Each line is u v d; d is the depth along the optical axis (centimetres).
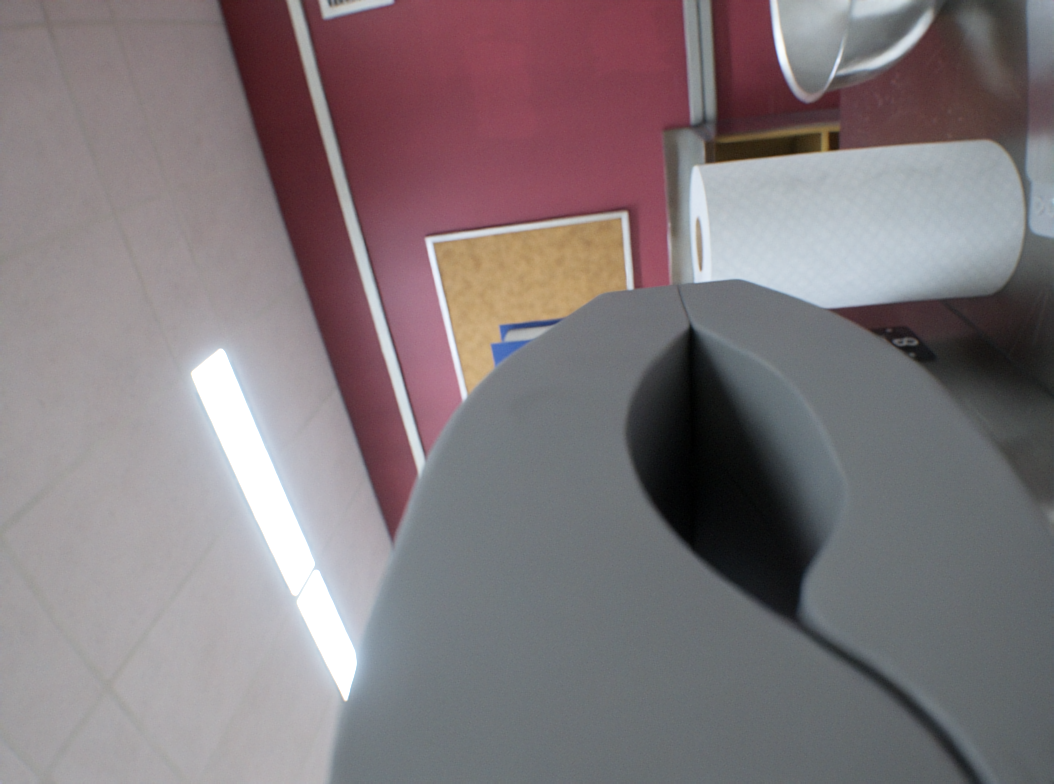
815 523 6.8
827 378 7.1
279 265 274.7
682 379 9.5
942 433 6.0
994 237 40.9
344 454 322.9
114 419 177.2
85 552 162.1
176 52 210.0
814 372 7.3
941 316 51.7
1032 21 32.3
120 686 168.0
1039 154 34.5
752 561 9.9
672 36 224.5
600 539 5.7
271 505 256.1
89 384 168.8
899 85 57.2
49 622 147.7
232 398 236.2
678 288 11.2
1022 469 33.4
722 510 10.5
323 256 286.7
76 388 164.1
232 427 234.9
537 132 248.3
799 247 43.4
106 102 177.5
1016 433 36.3
